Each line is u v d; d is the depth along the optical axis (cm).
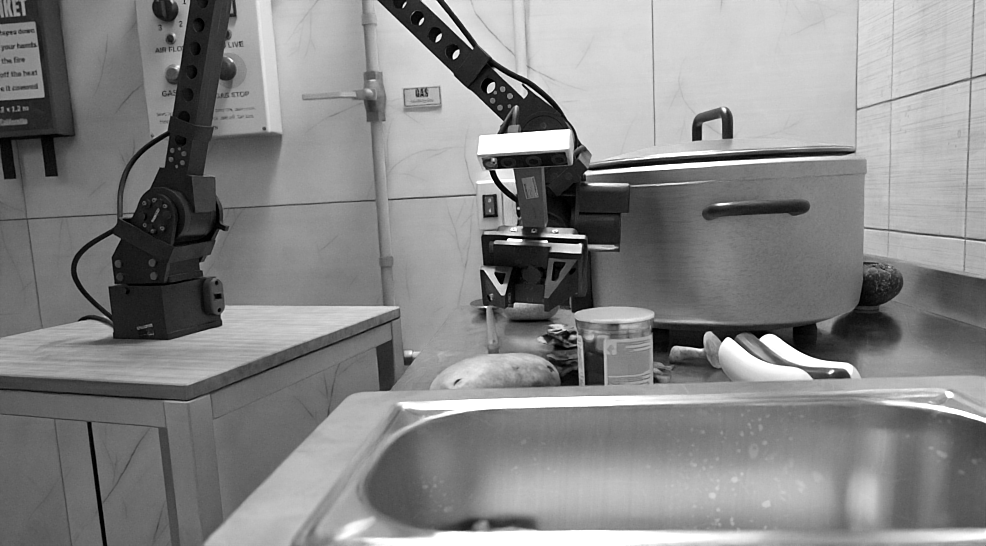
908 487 37.0
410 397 43.4
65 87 127.3
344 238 128.1
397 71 123.2
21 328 135.9
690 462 39.0
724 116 85.5
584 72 120.6
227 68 115.6
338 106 124.9
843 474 38.3
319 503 28.0
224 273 130.9
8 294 135.2
